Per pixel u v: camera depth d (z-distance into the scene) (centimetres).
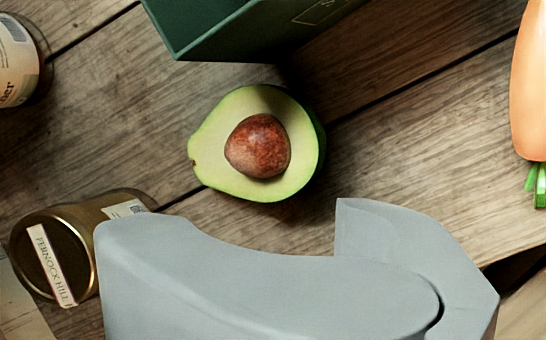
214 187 42.8
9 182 48.7
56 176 47.6
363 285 15.1
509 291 51.0
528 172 39.9
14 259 40.1
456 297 15.0
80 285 39.6
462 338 13.3
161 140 44.8
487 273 109.0
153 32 42.7
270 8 30.7
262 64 41.7
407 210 21.2
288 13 32.8
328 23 38.8
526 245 41.3
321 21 37.4
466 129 40.0
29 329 58.2
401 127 40.8
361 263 16.2
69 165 47.1
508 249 41.6
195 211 45.9
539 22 33.6
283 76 41.6
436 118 40.2
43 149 47.2
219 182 42.4
